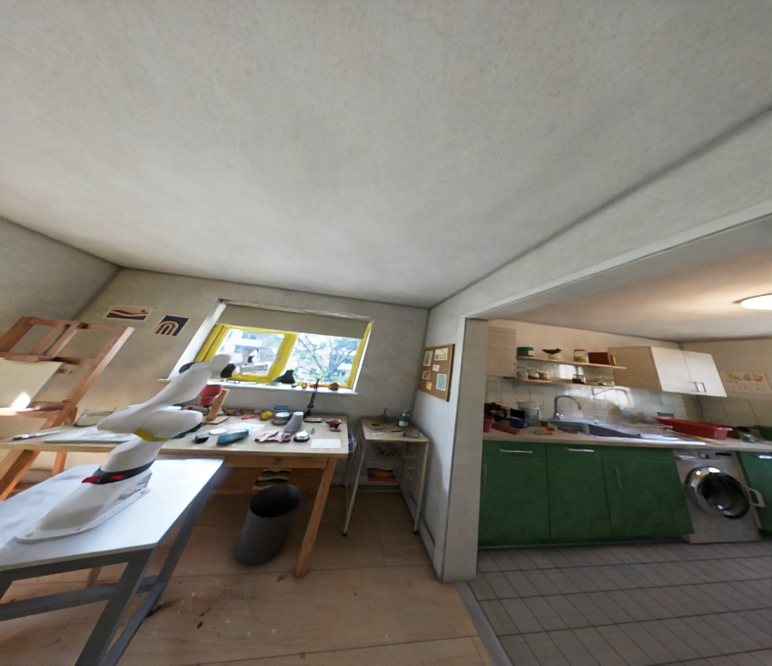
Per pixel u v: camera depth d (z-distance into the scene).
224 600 0.708
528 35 0.346
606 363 1.956
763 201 0.385
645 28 0.329
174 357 1.508
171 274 1.709
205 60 0.413
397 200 0.721
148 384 1.425
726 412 2.030
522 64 0.379
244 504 1.155
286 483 1.179
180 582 0.749
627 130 0.462
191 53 0.405
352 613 0.705
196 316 1.631
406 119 0.480
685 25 0.322
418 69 0.398
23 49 0.422
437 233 0.879
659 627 0.749
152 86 0.463
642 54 0.355
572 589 0.855
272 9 0.344
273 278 1.599
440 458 1.110
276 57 0.399
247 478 1.197
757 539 1.238
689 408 2.149
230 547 0.898
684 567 1.012
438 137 0.512
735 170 0.429
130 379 1.418
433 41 0.362
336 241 1.010
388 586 0.801
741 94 0.391
